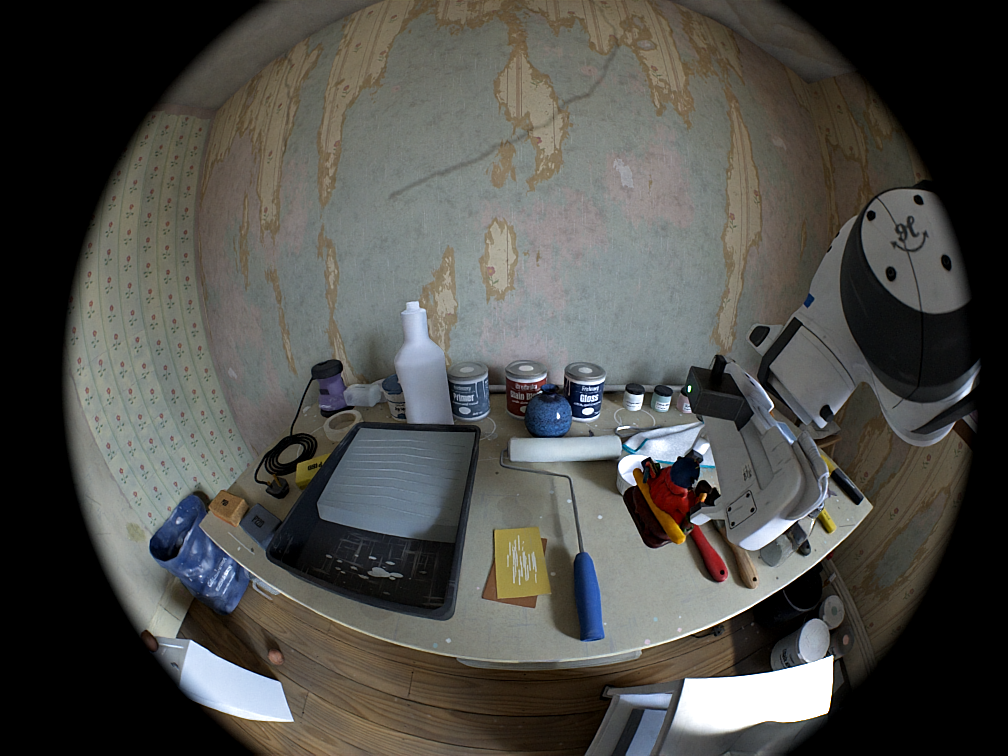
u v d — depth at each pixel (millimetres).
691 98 400
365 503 364
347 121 460
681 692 159
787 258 603
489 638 216
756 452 154
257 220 570
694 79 351
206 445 721
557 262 694
